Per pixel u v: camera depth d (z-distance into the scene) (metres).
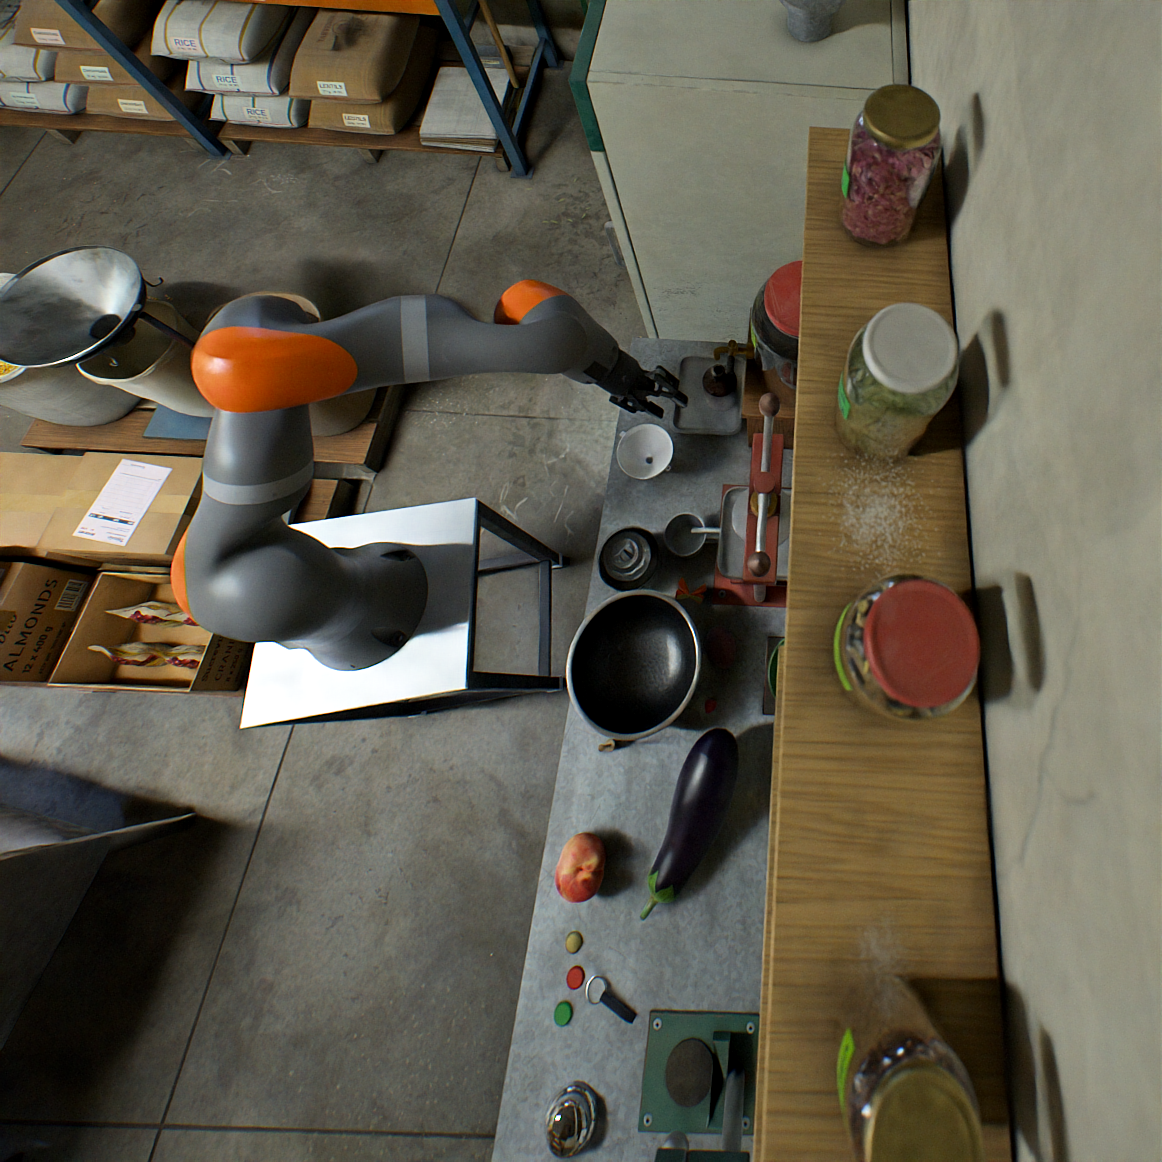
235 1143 1.694
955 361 0.678
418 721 2.118
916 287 0.962
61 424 2.379
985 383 0.793
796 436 0.854
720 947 1.266
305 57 2.771
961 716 0.721
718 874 1.315
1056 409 0.588
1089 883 0.482
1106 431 0.497
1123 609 0.459
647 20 1.469
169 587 2.156
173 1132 1.697
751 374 1.535
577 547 2.374
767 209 1.721
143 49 2.767
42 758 2.031
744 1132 1.150
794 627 0.753
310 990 1.827
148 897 1.898
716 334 2.340
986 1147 0.576
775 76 1.410
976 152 0.891
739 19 1.484
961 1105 0.475
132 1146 1.683
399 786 2.040
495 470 2.483
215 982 1.826
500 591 2.298
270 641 1.139
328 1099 1.736
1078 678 0.518
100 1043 1.763
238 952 1.855
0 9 2.919
